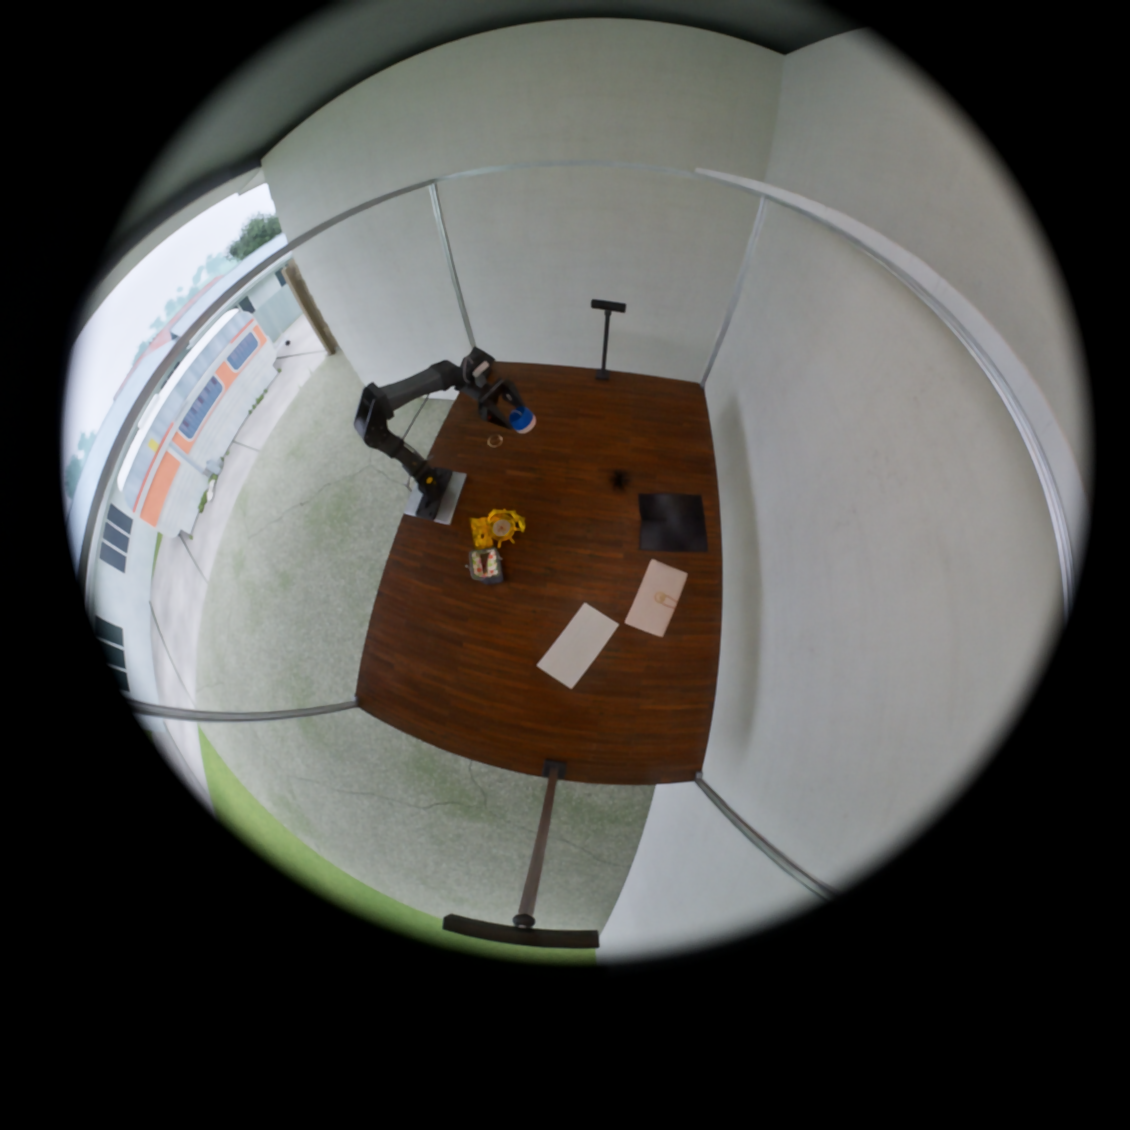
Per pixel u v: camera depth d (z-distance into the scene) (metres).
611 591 0.754
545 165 0.560
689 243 1.098
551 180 0.930
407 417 2.294
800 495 0.683
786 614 0.610
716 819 0.347
